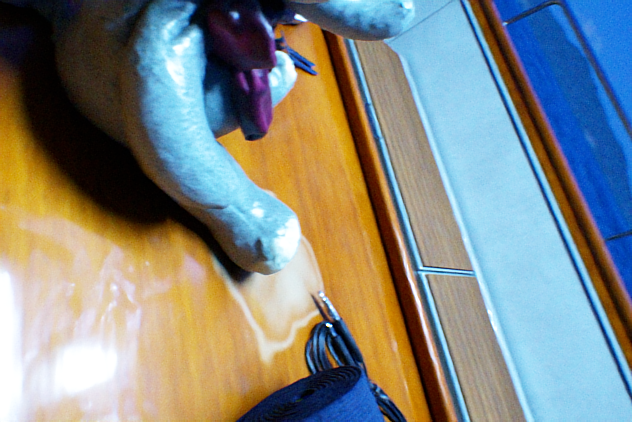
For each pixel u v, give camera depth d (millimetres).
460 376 1276
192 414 255
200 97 238
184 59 223
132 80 217
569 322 1617
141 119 221
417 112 1983
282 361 326
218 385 276
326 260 422
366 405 250
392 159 1516
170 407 246
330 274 418
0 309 201
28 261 218
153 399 240
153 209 288
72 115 268
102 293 240
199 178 241
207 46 238
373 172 550
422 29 2175
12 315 204
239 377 290
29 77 255
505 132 1857
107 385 224
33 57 262
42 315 213
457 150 1973
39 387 201
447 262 1551
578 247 1631
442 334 1319
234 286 317
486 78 1942
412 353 484
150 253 273
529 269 1724
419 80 2142
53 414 201
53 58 272
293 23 558
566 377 1597
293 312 357
